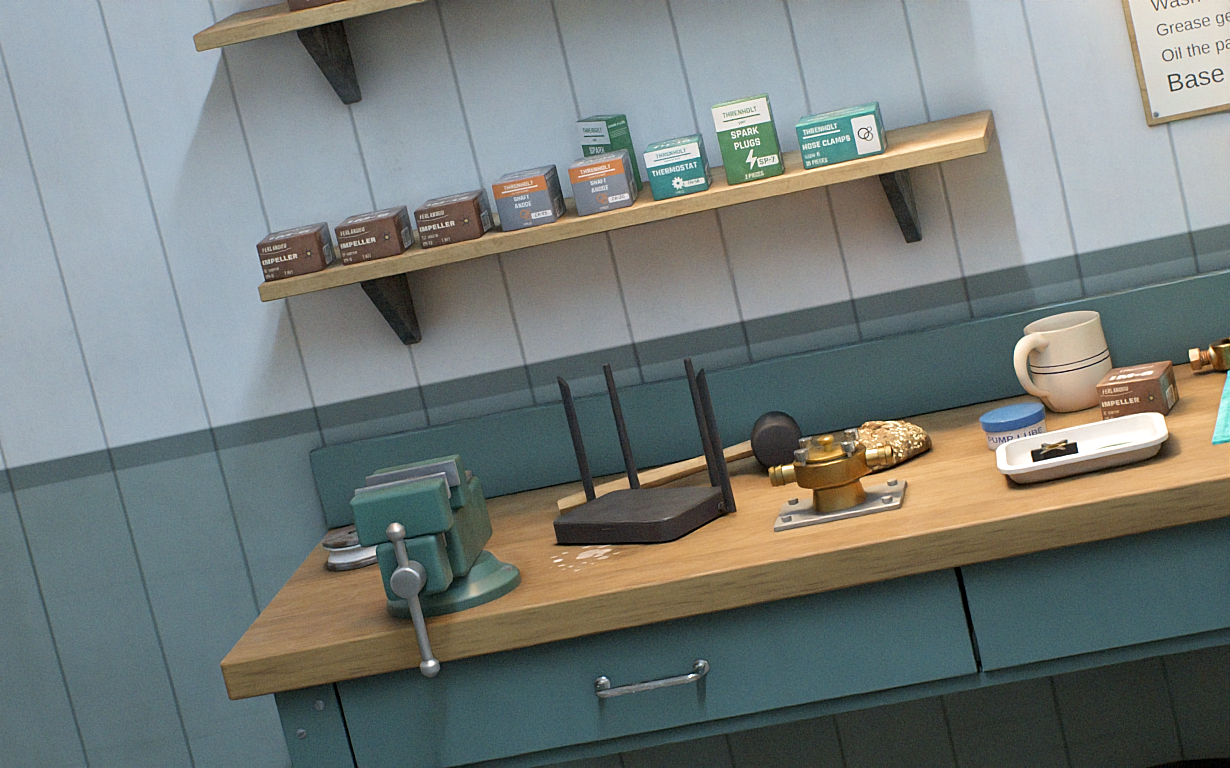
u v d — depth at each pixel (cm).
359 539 389.4
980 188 432.8
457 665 399.7
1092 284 433.5
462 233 424.7
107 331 452.7
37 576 461.6
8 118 448.2
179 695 462.5
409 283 445.7
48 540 460.3
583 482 423.8
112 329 452.6
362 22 439.0
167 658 461.6
